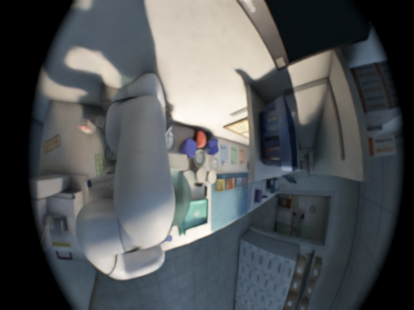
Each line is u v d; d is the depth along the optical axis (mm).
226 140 875
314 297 983
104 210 94
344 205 1045
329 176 1361
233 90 323
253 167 258
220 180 791
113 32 96
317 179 1556
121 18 82
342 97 121
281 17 81
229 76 266
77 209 174
